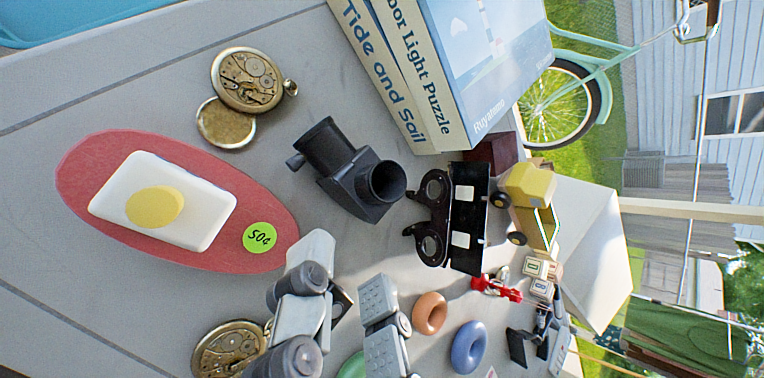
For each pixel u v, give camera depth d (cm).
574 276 77.6
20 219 11.7
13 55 11.4
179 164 13.2
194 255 13.8
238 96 17.1
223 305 17.7
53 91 12.2
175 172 11.4
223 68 16.2
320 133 17.9
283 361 5.3
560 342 69.5
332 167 18.6
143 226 9.2
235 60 16.6
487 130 23.0
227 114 17.4
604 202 71.1
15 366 11.7
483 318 41.8
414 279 30.4
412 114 24.6
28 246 11.9
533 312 56.9
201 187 12.1
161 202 9.5
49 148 12.2
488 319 43.0
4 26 36.2
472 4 20.9
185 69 15.8
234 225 15.0
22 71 11.5
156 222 9.4
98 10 42.8
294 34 20.1
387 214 27.3
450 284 35.2
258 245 15.9
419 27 17.9
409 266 29.8
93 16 42.5
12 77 11.3
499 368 47.2
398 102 24.8
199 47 16.2
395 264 28.4
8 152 11.3
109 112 13.6
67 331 12.8
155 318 15.3
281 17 19.4
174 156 13.0
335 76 22.7
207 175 14.1
